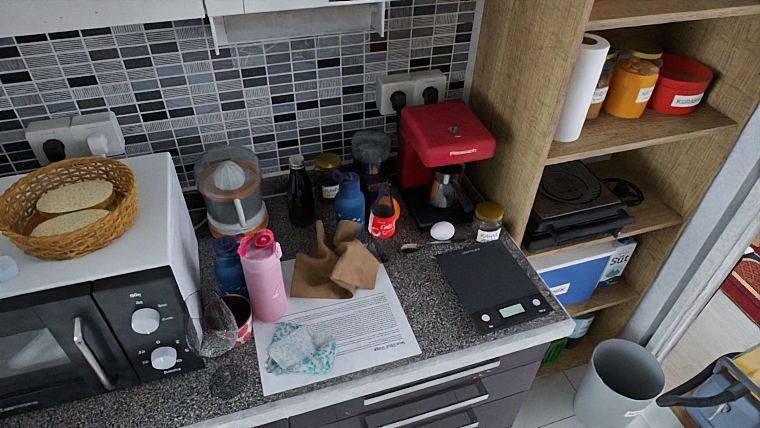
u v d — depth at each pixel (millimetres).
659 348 1685
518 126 1105
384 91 1169
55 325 719
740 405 1566
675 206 1433
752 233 1310
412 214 1217
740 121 1195
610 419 1639
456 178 1151
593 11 905
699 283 1446
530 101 1042
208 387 884
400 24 1117
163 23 962
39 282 713
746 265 2365
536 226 1248
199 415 845
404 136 1180
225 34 1007
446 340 970
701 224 1402
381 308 1025
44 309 693
